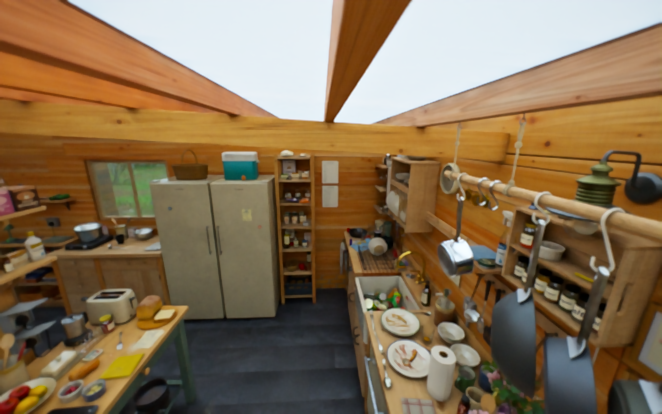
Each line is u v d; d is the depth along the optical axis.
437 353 1.233
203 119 1.156
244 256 2.873
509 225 1.162
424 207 2.067
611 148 0.817
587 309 0.460
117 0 0.422
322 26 0.454
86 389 1.285
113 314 1.751
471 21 0.379
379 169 3.363
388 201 2.512
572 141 0.943
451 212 1.824
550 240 1.024
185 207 2.692
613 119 0.810
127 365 1.444
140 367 1.462
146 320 1.801
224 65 0.733
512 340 0.561
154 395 1.907
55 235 3.343
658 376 0.690
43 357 1.510
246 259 2.884
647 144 0.726
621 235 0.748
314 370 2.430
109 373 1.393
